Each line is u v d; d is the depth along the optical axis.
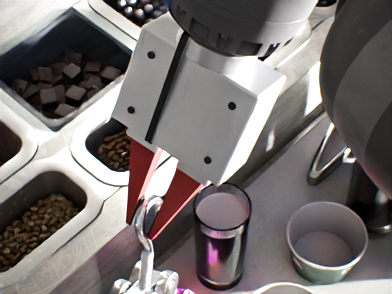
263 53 0.664
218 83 0.692
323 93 0.521
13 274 0.996
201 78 0.698
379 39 0.476
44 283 0.993
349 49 0.490
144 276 0.834
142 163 0.782
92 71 1.229
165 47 0.704
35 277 0.997
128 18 1.263
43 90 1.186
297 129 1.243
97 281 1.057
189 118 0.718
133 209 0.810
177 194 0.775
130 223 0.820
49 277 0.997
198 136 0.720
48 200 1.090
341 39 0.496
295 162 1.208
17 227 1.074
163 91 0.715
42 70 1.223
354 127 0.496
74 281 1.014
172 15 0.683
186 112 0.717
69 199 1.099
